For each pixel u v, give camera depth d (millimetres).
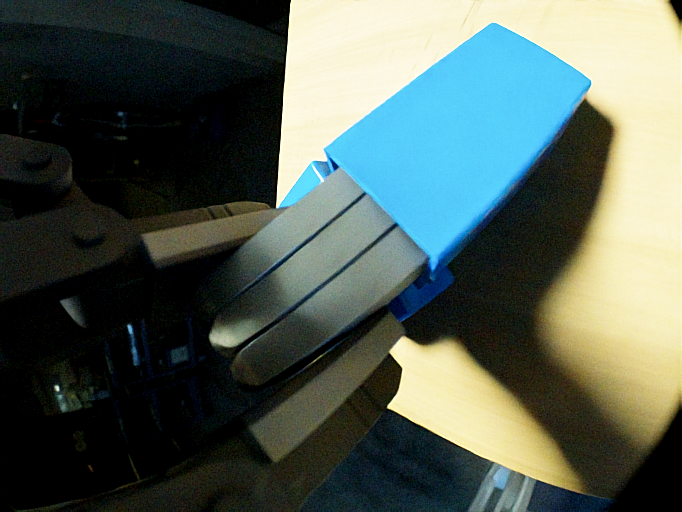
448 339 77
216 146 1873
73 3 670
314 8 109
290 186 128
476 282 71
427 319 83
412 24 78
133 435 3797
